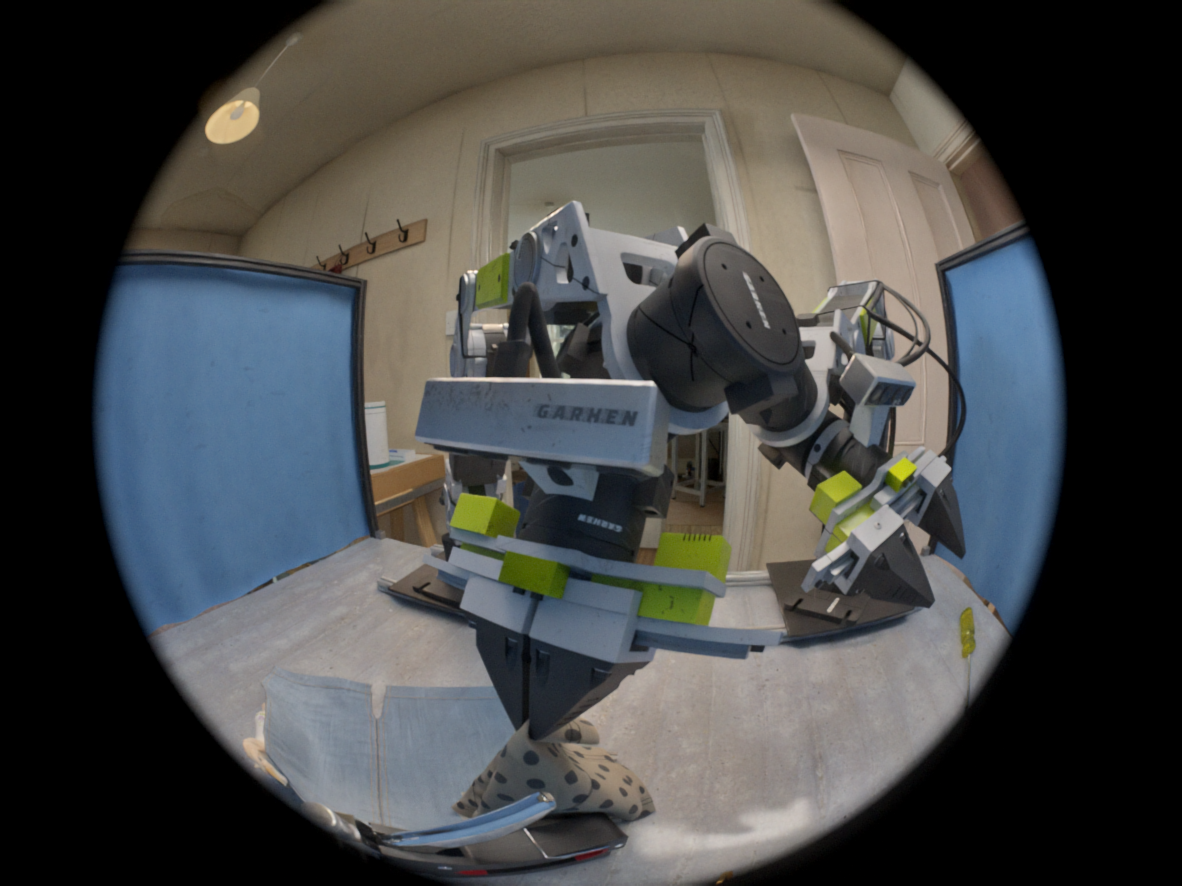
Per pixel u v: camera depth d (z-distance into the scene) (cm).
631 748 25.8
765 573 56.5
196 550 31.7
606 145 124.3
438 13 61.5
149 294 20.1
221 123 34.6
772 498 110.0
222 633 26.7
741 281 13.4
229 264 37.0
